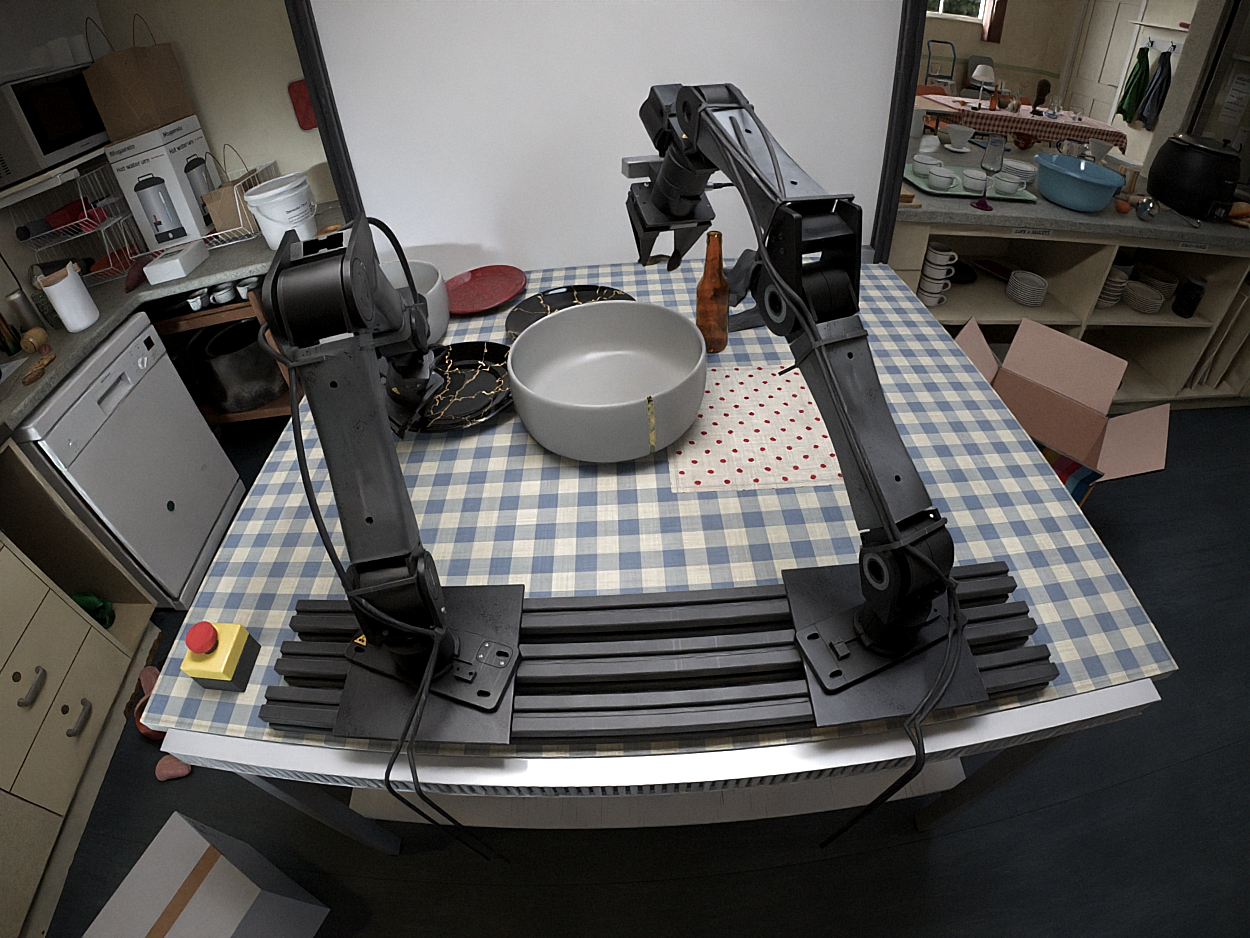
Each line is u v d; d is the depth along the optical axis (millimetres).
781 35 986
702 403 937
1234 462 1790
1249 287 1712
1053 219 1419
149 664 1538
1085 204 1432
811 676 538
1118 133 3642
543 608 632
